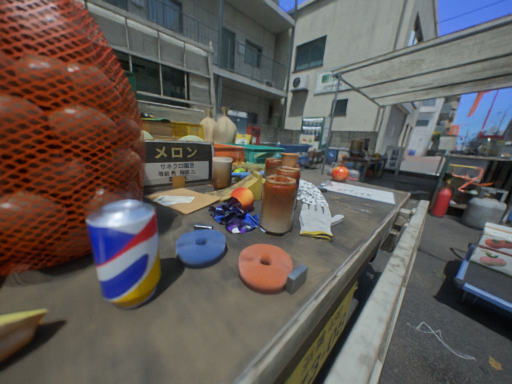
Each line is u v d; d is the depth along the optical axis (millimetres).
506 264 1007
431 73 3179
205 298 240
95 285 248
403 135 9683
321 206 617
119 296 202
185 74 1810
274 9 7282
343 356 213
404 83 3606
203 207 529
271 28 8545
